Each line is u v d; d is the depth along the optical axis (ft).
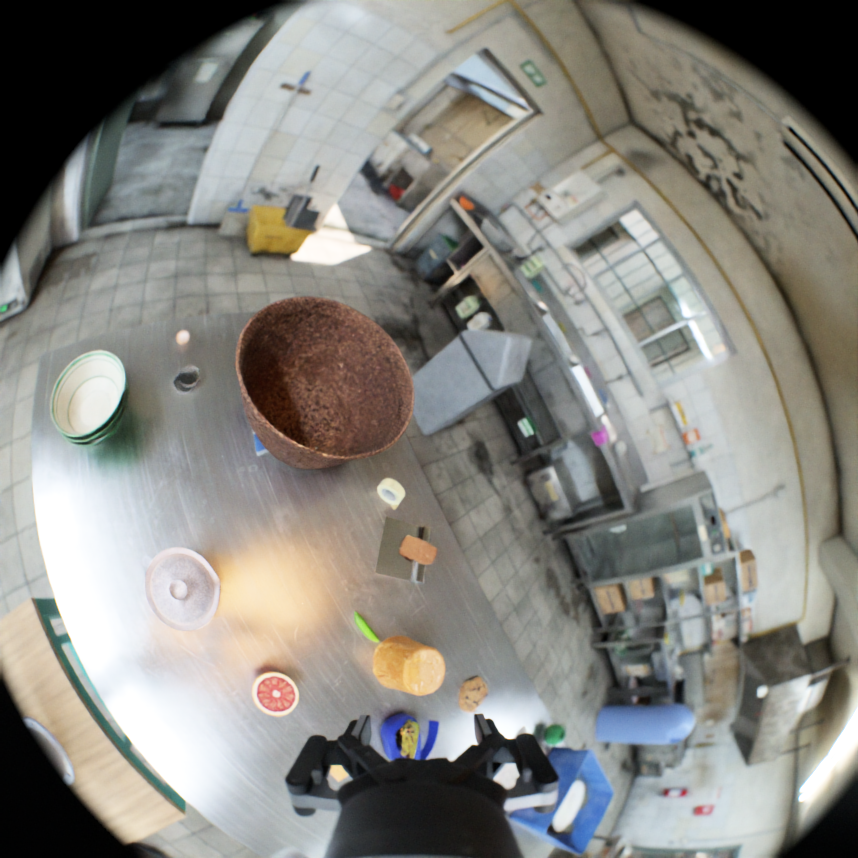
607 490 8.762
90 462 0.671
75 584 0.461
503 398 8.210
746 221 3.137
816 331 2.864
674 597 7.118
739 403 5.538
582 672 7.557
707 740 7.324
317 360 1.827
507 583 6.539
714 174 2.815
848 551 3.000
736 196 2.751
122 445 0.840
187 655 0.808
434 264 8.172
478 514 6.647
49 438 0.446
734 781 4.085
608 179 5.279
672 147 3.288
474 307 7.908
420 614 1.833
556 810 1.325
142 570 0.792
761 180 1.561
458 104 7.059
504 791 0.276
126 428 0.869
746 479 5.854
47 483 0.421
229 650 0.976
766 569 5.691
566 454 9.306
